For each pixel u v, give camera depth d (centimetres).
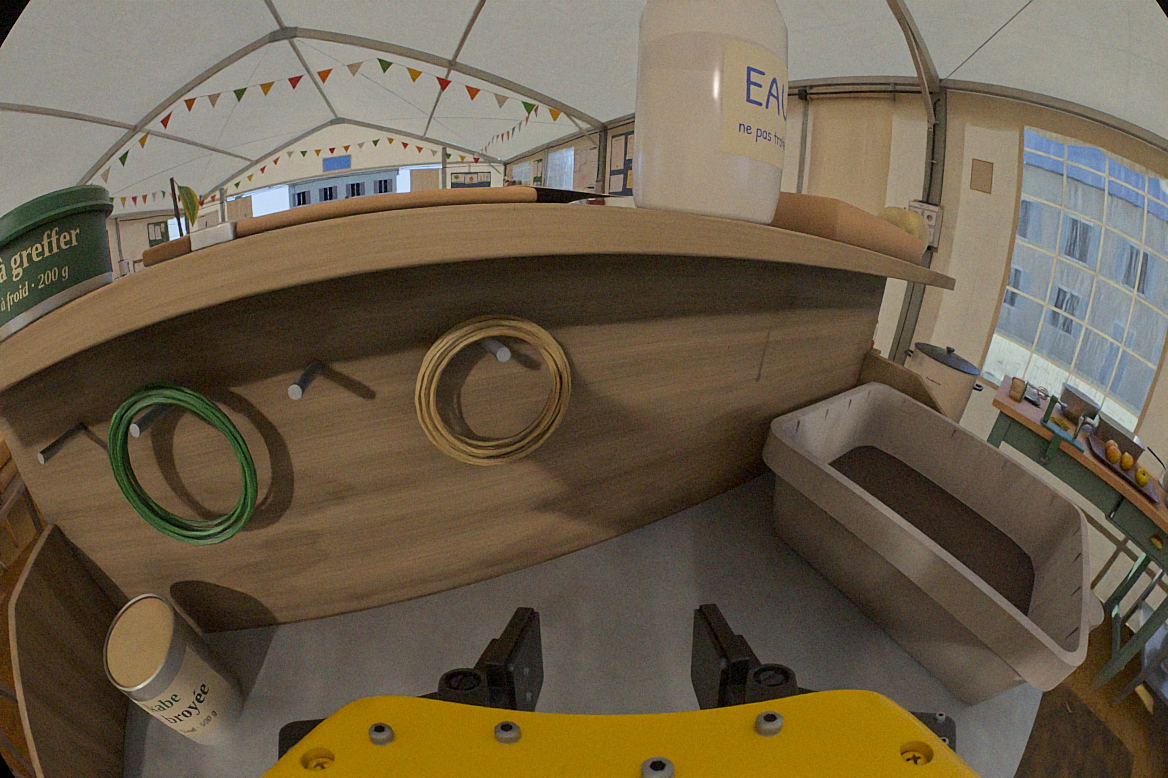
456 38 256.7
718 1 12.3
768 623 30.1
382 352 21.5
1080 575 13.5
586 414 31.2
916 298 169.6
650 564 37.0
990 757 11.1
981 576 25.2
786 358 41.6
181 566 18.0
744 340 36.6
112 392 11.7
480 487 29.4
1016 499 29.2
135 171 204.5
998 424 95.2
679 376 34.3
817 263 19.5
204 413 14.4
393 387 22.8
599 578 35.3
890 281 186.5
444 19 219.6
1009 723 12.7
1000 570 25.0
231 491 19.1
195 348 14.9
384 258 10.0
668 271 28.8
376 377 22.0
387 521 26.6
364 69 332.0
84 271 6.0
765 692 6.5
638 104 18.3
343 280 18.6
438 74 350.8
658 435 36.4
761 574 35.4
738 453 45.1
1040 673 9.9
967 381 116.0
